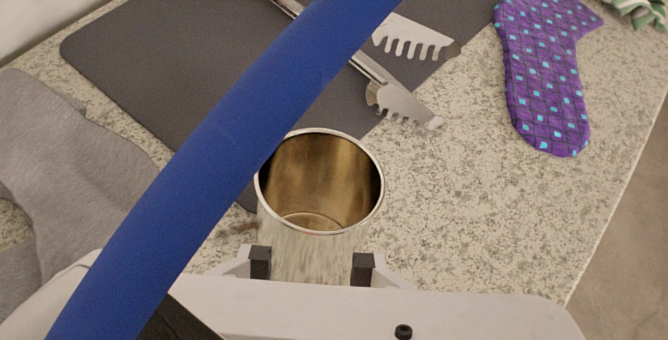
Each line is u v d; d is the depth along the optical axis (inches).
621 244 58.54
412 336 7.33
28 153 13.49
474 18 20.86
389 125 17.11
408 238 14.82
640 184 64.33
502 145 17.21
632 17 22.08
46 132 14.33
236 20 19.08
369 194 12.64
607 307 53.60
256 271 9.82
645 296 54.82
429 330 7.47
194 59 17.71
